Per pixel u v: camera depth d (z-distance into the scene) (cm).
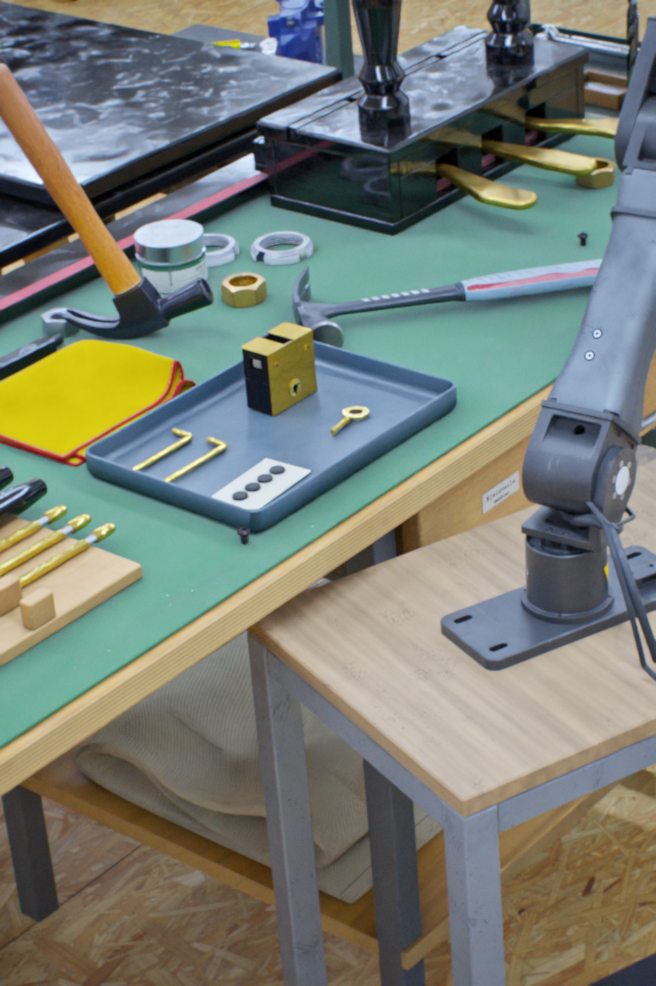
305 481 182.3
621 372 172.2
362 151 226.3
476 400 197.2
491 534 189.5
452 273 220.5
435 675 172.1
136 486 186.5
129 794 232.8
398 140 226.2
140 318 211.2
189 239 218.4
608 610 176.1
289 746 185.6
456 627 175.8
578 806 227.2
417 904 209.7
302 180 233.8
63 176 205.9
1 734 158.8
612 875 264.7
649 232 174.3
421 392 198.2
